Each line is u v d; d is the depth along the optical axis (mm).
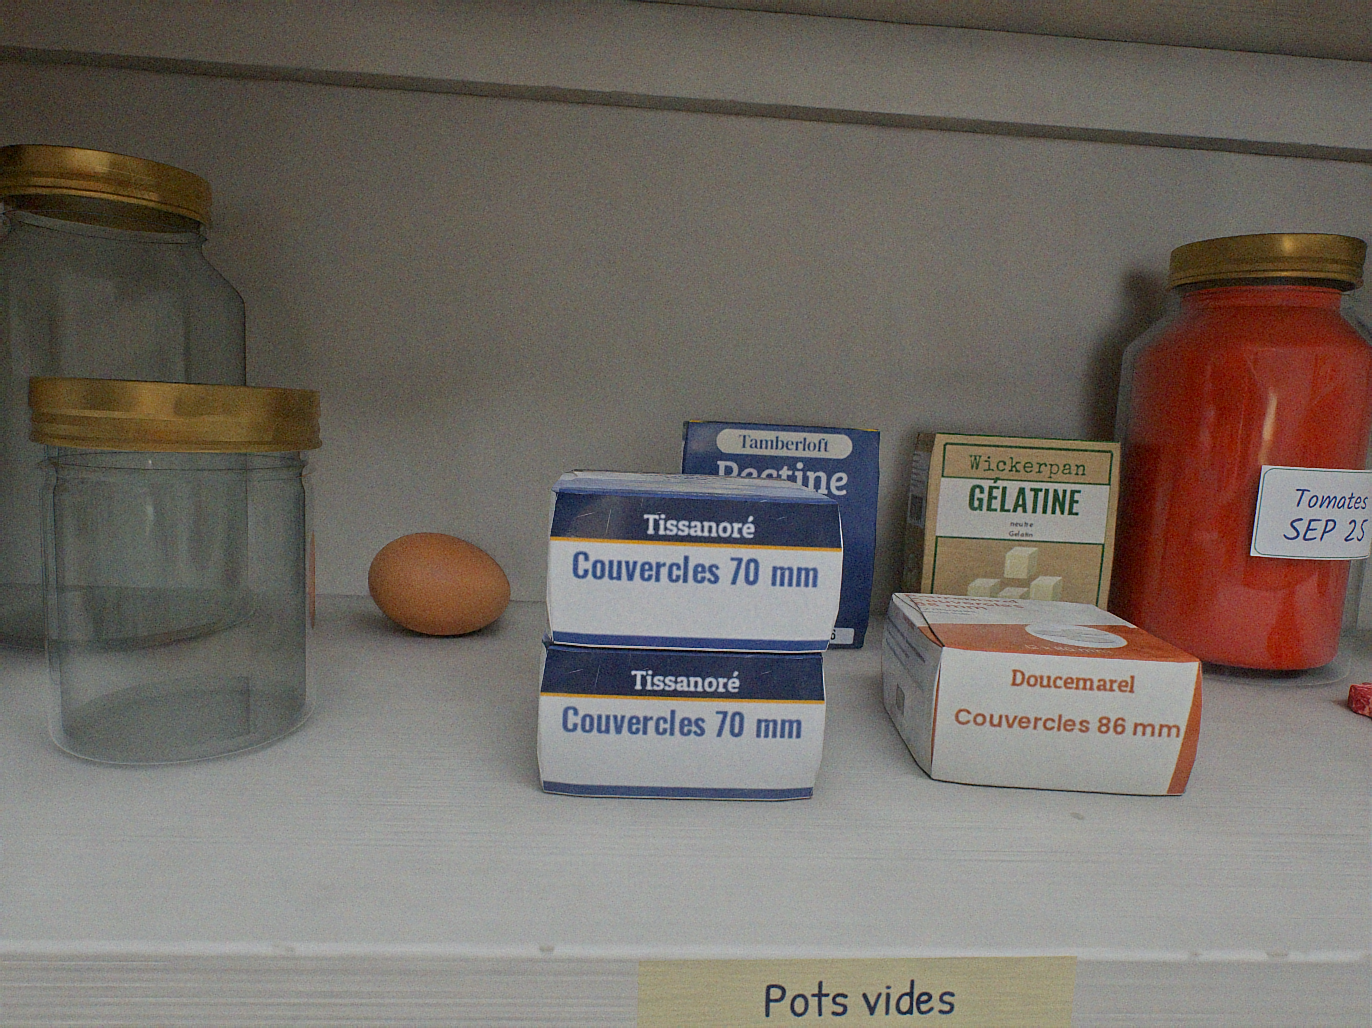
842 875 196
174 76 407
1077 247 444
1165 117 419
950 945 172
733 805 228
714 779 228
